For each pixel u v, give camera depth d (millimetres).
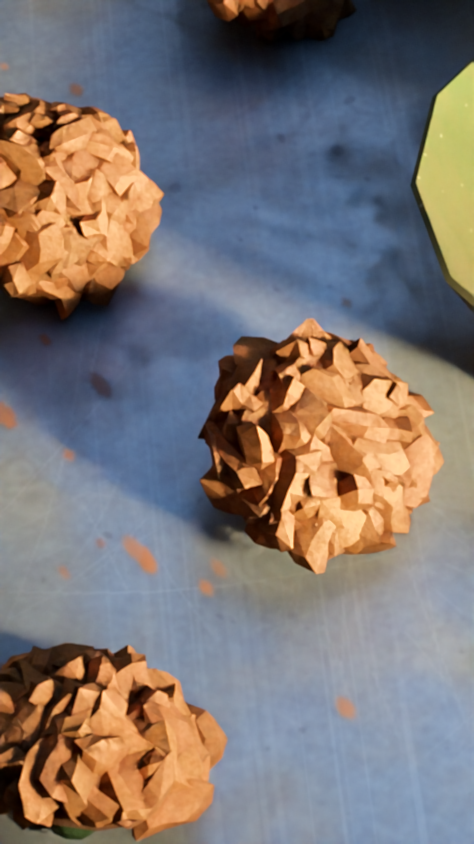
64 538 467
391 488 446
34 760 399
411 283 507
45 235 483
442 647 451
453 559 463
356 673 448
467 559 463
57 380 491
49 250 484
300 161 529
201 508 471
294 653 450
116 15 559
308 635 453
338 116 537
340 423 446
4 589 460
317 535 446
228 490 450
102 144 491
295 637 453
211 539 467
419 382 490
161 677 423
